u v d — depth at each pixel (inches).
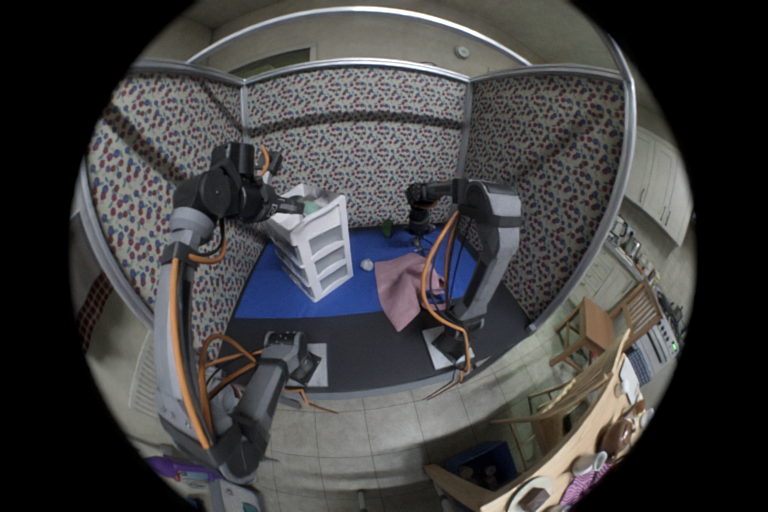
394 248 33.39
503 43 22.09
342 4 14.14
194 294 12.92
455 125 28.55
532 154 16.54
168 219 9.25
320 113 24.04
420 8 16.57
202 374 3.13
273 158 10.06
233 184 6.43
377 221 39.65
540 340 41.95
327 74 19.58
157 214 7.58
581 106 6.25
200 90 7.76
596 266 34.82
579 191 11.07
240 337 17.20
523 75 11.32
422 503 10.89
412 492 13.94
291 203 11.99
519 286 22.66
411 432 27.13
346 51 26.57
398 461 21.20
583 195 10.64
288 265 23.69
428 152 31.75
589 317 26.57
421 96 24.47
